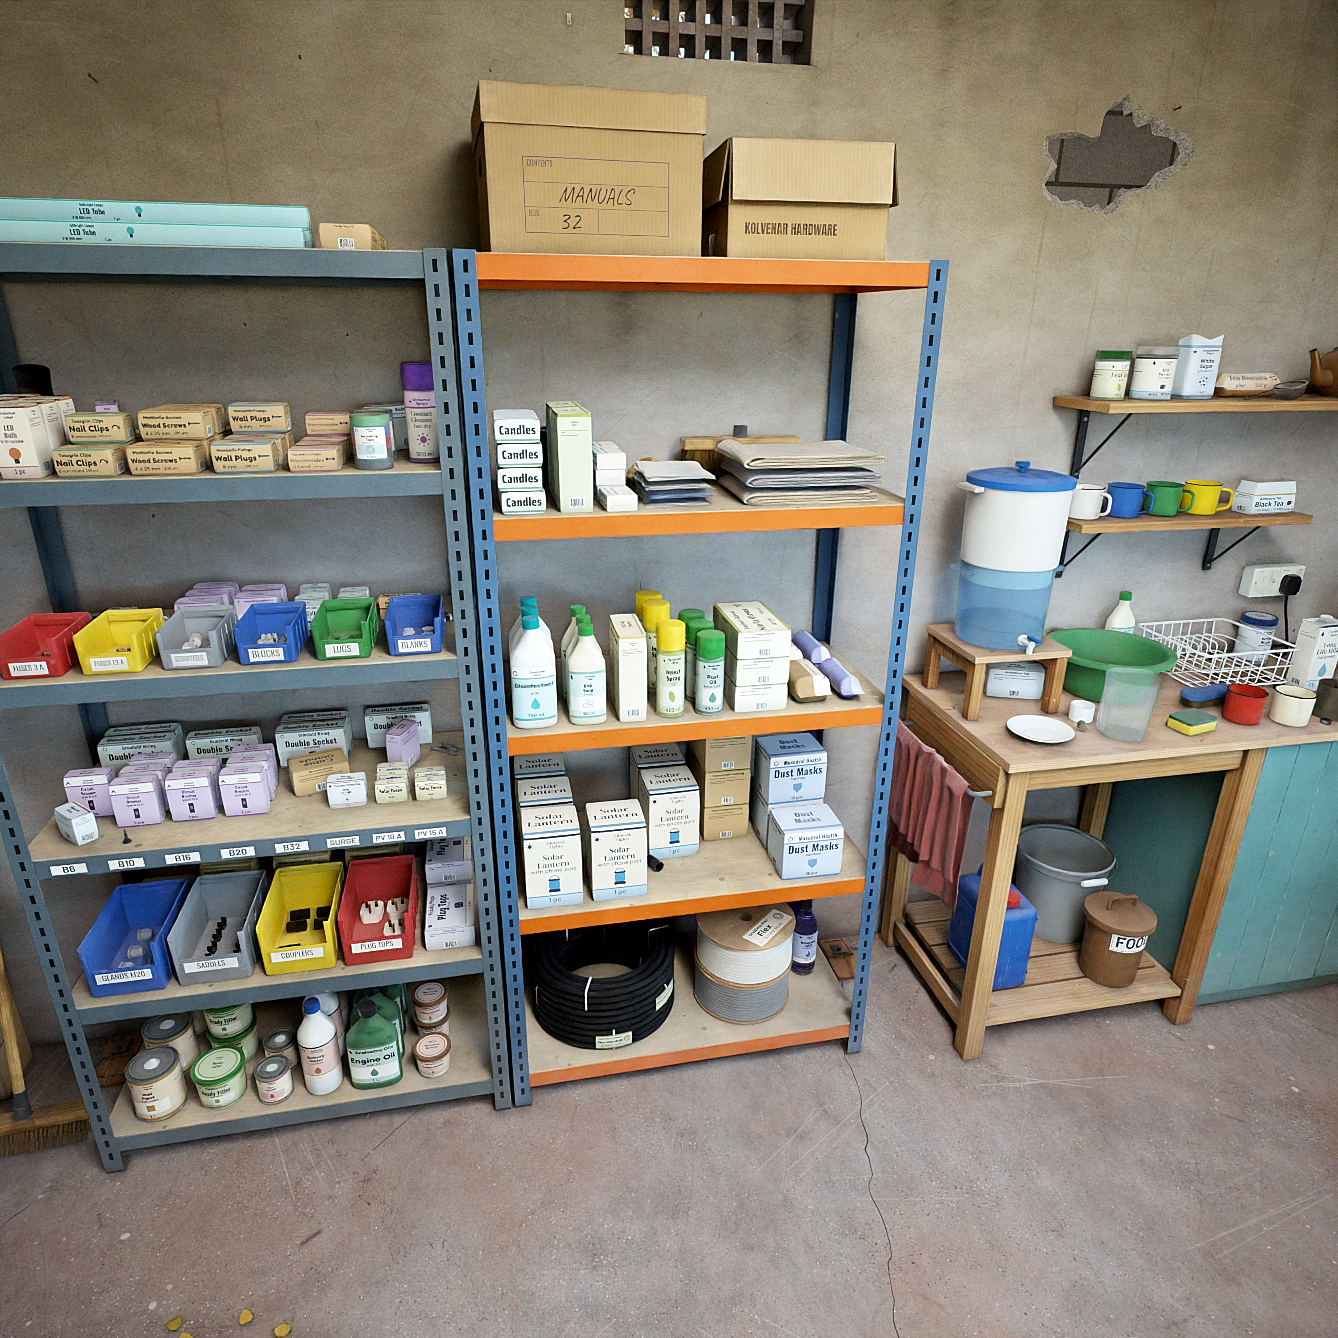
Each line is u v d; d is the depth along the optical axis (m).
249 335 1.855
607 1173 2.003
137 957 1.975
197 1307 1.726
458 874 2.163
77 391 1.829
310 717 2.108
